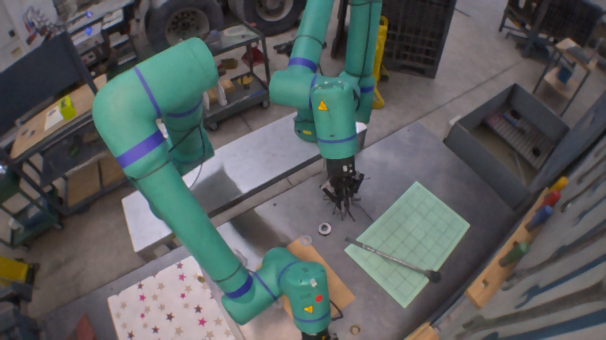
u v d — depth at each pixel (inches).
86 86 72.80
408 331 30.25
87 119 64.36
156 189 19.79
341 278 35.42
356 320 31.84
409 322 30.96
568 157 32.18
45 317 30.10
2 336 51.10
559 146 46.75
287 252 29.83
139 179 19.04
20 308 27.28
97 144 74.12
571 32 113.92
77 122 62.78
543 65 138.92
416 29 105.77
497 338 11.58
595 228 10.27
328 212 41.65
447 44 145.10
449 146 54.63
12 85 43.77
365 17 35.36
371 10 34.57
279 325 31.96
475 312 19.75
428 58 115.21
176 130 26.89
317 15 29.64
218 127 103.89
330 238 39.08
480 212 39.73
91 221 81.39
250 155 52.03
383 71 124.85
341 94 22.84
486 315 16.69
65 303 62.71
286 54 136.98
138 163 18.32
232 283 24.43
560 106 111.07
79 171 89.50
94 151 74.08
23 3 77.65
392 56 120.26
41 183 67.35
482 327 11.61
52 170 70.49
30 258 71.12
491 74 126.07
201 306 33.47
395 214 40.66
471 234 37.60
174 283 35.39
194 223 21.77
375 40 38.38
